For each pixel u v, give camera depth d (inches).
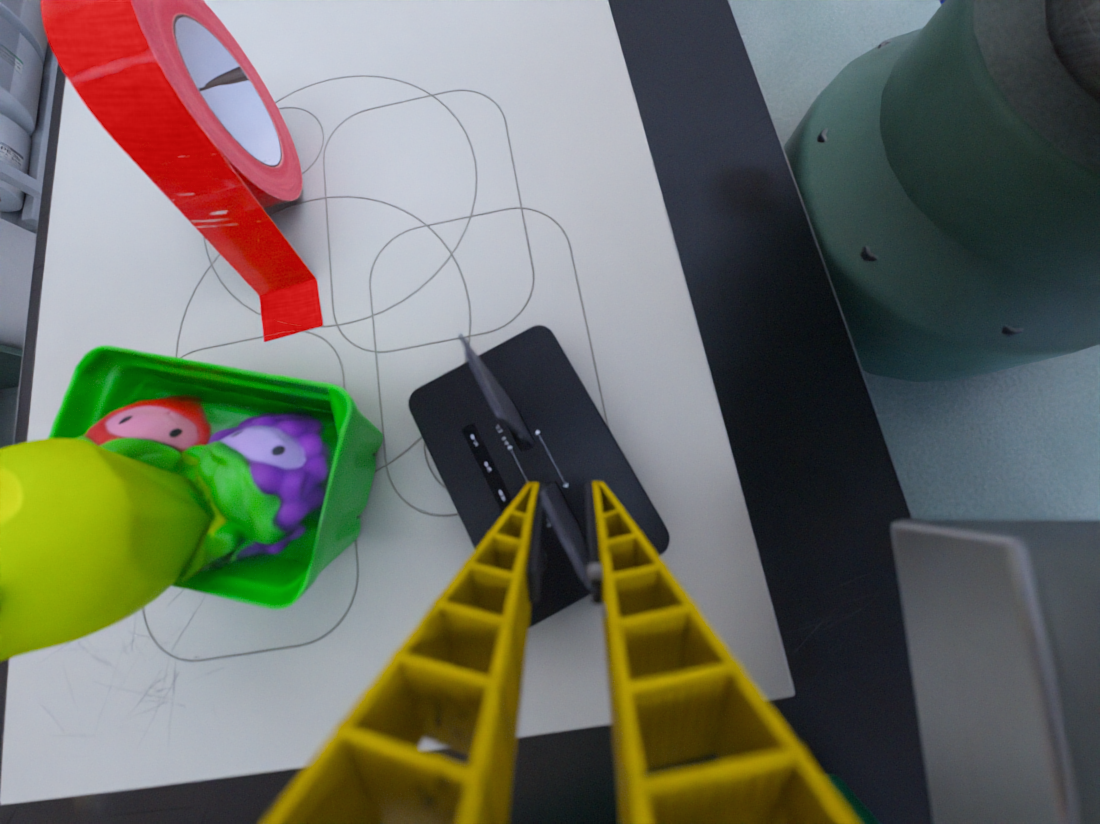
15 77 42.85
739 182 8.29
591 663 5.89
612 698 2.06
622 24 9.31
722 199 8.24
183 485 4.42
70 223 8.24
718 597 5.93
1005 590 2.04
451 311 7.16
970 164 5.91
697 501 6.21
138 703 6.28
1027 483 8.89
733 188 8.27
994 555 2.10
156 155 5.52
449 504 6.50
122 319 7.68
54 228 8.25
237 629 6.38
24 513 3.08
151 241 7.98
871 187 7.27
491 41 8.28
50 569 3.09
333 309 7.35
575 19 8.22
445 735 2.07
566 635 5.99
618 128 7.63
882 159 7.13
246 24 8.94
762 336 7.62
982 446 9.11
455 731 2.02
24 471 3.27
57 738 6.27
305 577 4.52
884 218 7.18
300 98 8.39
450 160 7.78
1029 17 5.50
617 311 6.91
